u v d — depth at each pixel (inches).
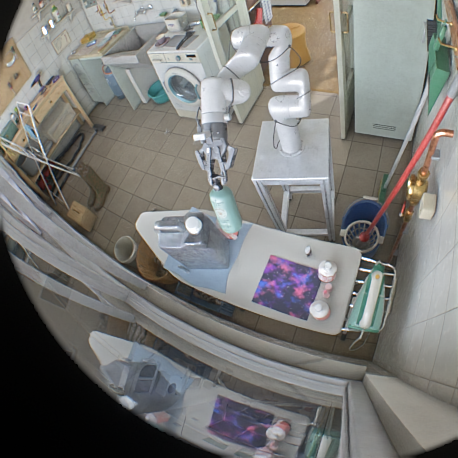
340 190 85.48
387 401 11.15
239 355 27.13
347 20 65.28
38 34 79.53
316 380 24.85
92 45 102.35
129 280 30.80
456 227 23.08
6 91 67.47
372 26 64.86
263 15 111.15
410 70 71.16
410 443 5.00
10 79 68.64
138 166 97.89
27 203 16.16
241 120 104.77
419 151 37.47
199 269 39.67
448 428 5.65
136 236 79.19
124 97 127.79
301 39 115.98
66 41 98.36
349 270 38.47
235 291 37.39
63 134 97.91
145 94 119.78
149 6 95.40
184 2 90.03
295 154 55.05
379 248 73.05
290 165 54.05
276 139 58.31
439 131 30.17
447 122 36.54
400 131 88.95
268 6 111.49
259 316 63.56
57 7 85.79
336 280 37.70
